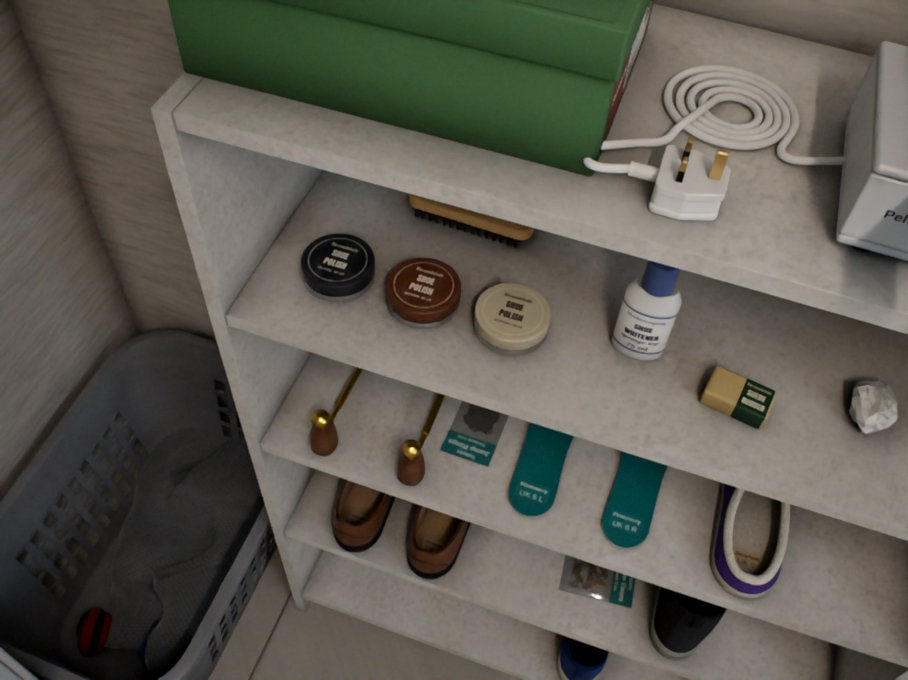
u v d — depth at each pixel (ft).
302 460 3.325
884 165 1.710
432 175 1.991
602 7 1.737
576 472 3.319
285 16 1.952
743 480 2.442
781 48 2.381
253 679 4.549
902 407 2.607
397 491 3.245
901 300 1.816
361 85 2.031
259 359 3.097
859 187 1.792
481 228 2.918
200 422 5.277
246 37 2.037
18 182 3.761
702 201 1.886
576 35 1.727
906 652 2.928
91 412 4.588
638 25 1.859
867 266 1.874
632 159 2.057
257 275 2.823
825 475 2.449
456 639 4.469
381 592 4.608
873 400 2.501
